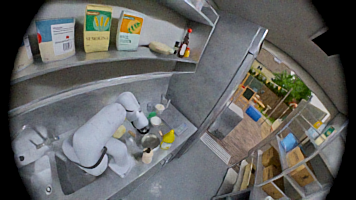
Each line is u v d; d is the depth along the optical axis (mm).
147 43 640
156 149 695
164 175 1369
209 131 2471
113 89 669
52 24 102
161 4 469
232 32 575
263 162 1016
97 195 351
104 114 230
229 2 571
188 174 1504
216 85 821
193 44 785
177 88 1125
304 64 532
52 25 103
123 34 363
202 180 1486
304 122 890
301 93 8783
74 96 439
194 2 470
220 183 1518
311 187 328
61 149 401
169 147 756
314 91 558
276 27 469
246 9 532
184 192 1255
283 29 417
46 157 300
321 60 262
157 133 853
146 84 911
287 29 377
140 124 389
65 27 148
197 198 1227
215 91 844
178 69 1032
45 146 321
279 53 775
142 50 526
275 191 610
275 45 771
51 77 268
